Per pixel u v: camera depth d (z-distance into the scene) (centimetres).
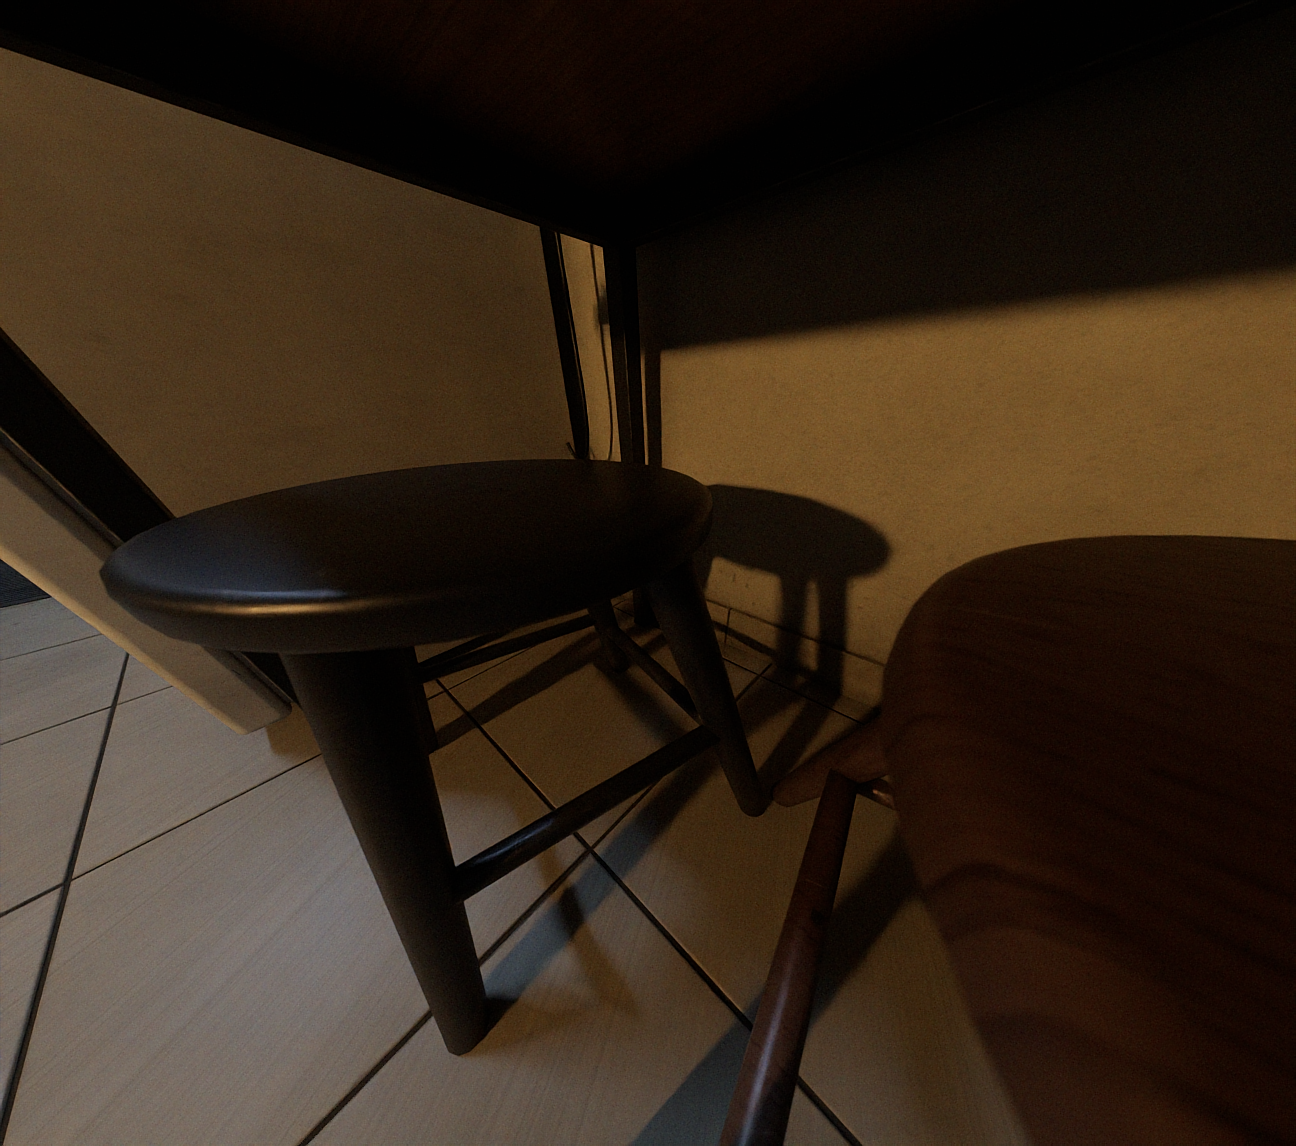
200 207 28.0
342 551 12.8
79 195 24.6
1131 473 26.3
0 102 21.9
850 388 34.8
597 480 23.8
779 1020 15.7
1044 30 17.8
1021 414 28.4
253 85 19.3
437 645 57.1
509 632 68.4
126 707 52.9
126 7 16.4
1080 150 21.7
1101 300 23.7
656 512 16.2
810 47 20.0
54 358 26.2
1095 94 20.6
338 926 30.2
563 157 28.5
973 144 23.9
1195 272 21.2
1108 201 21.9
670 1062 23.7
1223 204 19.8
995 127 23.1
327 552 12.7
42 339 25.6
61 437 19.1
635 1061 23.7
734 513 50.4
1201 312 21.7
